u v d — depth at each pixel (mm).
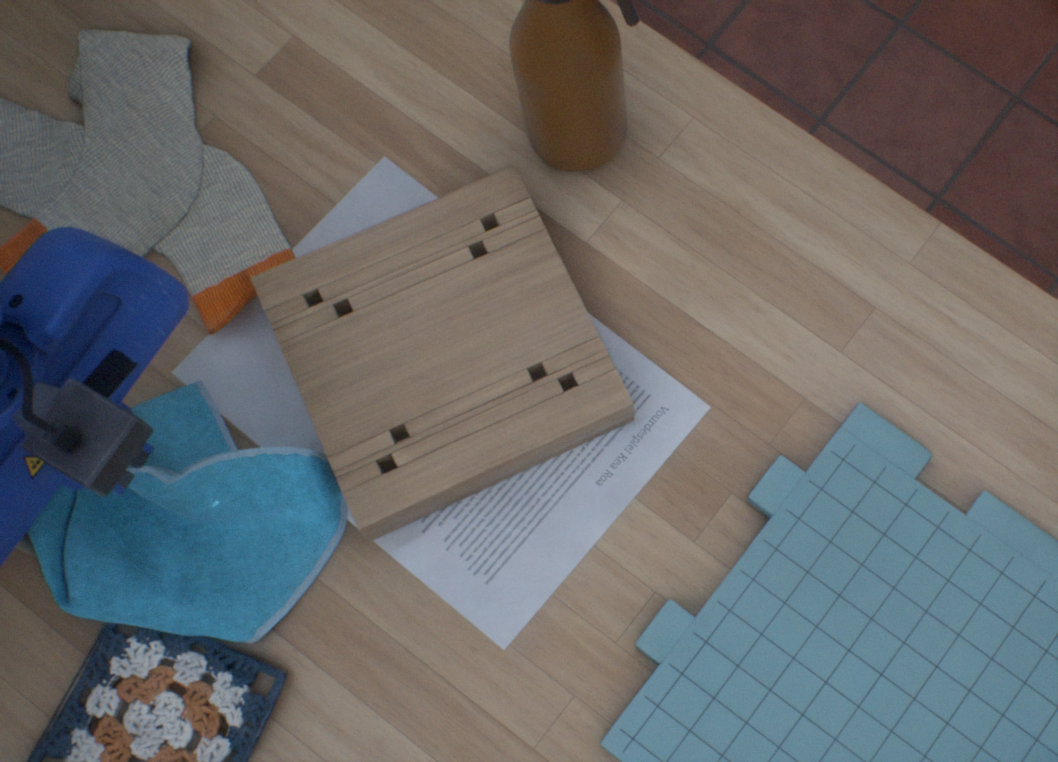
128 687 809
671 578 839
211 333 866
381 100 932
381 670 819
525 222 869
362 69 939
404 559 839
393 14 952
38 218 894
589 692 818
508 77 939
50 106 926
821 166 924
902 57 1919
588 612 832
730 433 867
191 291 884
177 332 880
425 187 913
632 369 878
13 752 801
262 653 821
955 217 1848
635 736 799
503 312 851
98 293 686
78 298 667
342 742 807
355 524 845
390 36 947
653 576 839
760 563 831
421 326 847
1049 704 809
